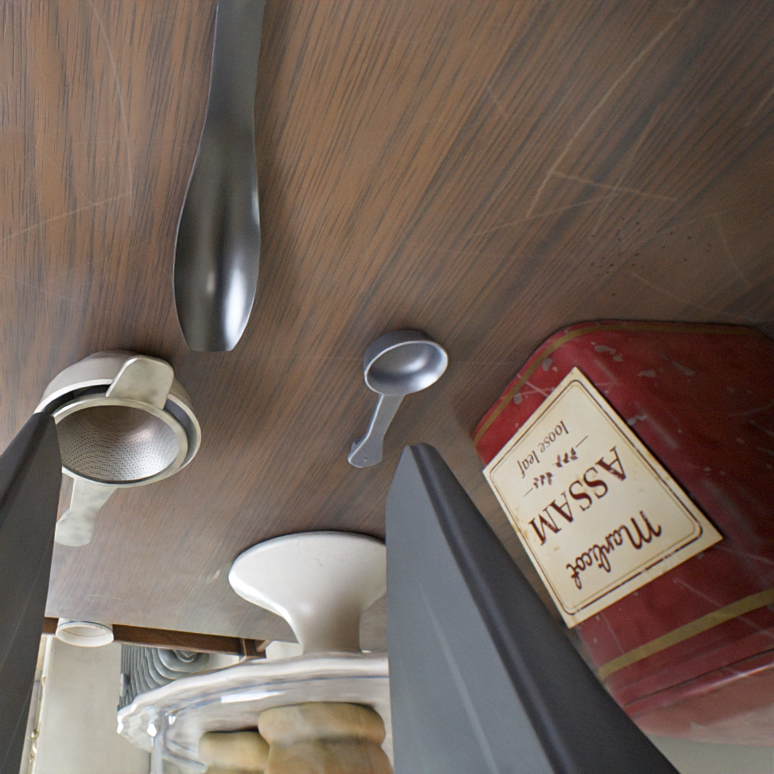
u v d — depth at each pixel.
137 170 0.176
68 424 0.234
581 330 0.205
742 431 0.165
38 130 0.169
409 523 0.061
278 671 0.221
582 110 0.156
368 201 0.179
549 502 0.207
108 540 0.358
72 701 2.025
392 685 0.064
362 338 0.222
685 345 0.195
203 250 0.193
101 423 0.245
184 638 0.928
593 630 0.186
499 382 0.235
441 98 0.156
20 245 0.199
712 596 0.149
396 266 0.197
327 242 0.191
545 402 0.212
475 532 0.052
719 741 0.168
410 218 0.183
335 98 0.157
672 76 0.149
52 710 1.995
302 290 0.206
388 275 0.199
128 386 0.195
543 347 0.216
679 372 0.184
